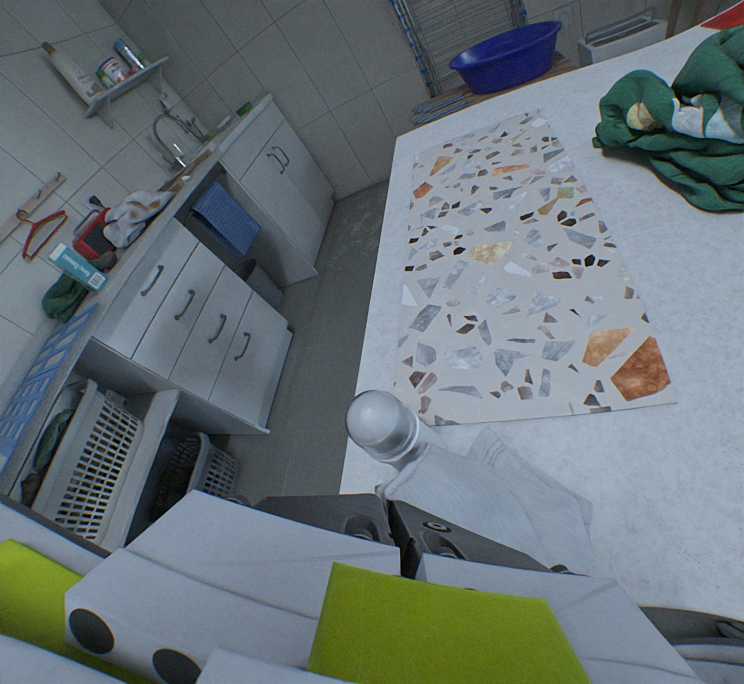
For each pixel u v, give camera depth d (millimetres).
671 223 258
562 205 334
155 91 1737
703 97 219
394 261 427
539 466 218
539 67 1198
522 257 324
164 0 1413
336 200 2507
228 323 1366
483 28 1432
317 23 1513
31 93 1133
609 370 225
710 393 181
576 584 52
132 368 1045
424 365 312
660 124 272
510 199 380
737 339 186
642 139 283
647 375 208
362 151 2143
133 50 1597
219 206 1404
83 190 1344
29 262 1117
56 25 1234
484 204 398
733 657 422
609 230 290
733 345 186
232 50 1652
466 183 442
